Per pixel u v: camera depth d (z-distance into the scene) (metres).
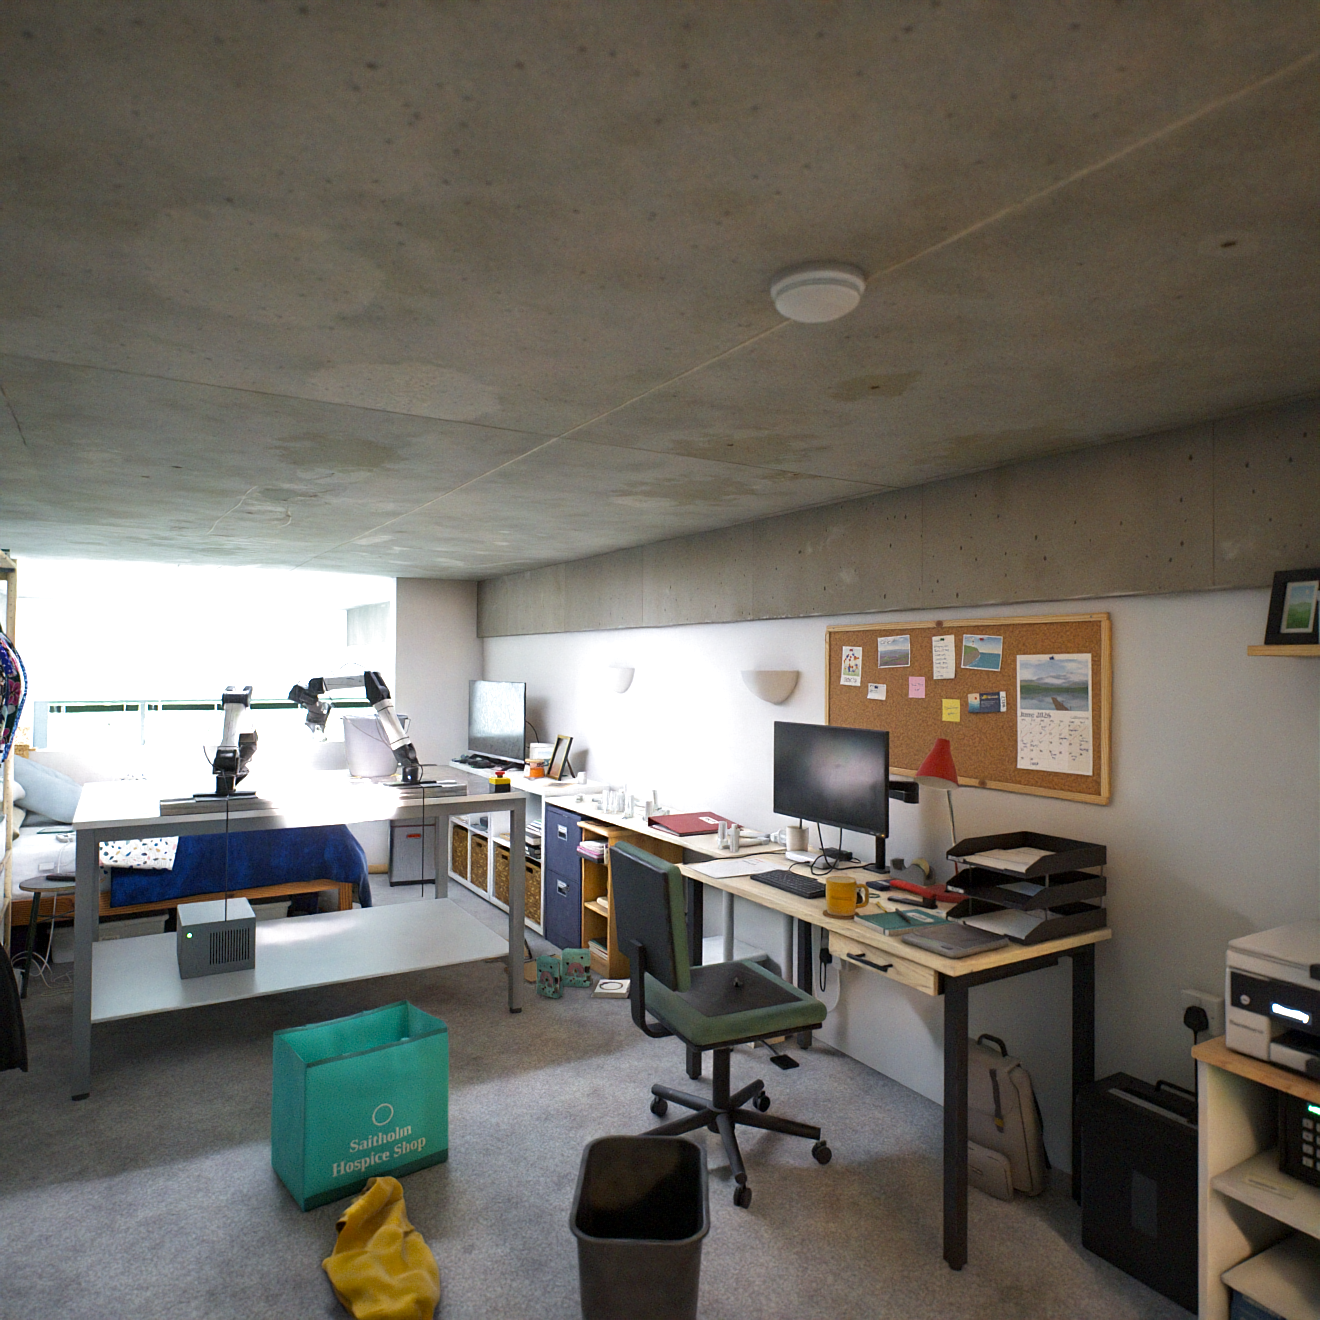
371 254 1.339
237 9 0.839
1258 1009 1.748
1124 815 2.415
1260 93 0.948
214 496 3.311
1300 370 1.822
